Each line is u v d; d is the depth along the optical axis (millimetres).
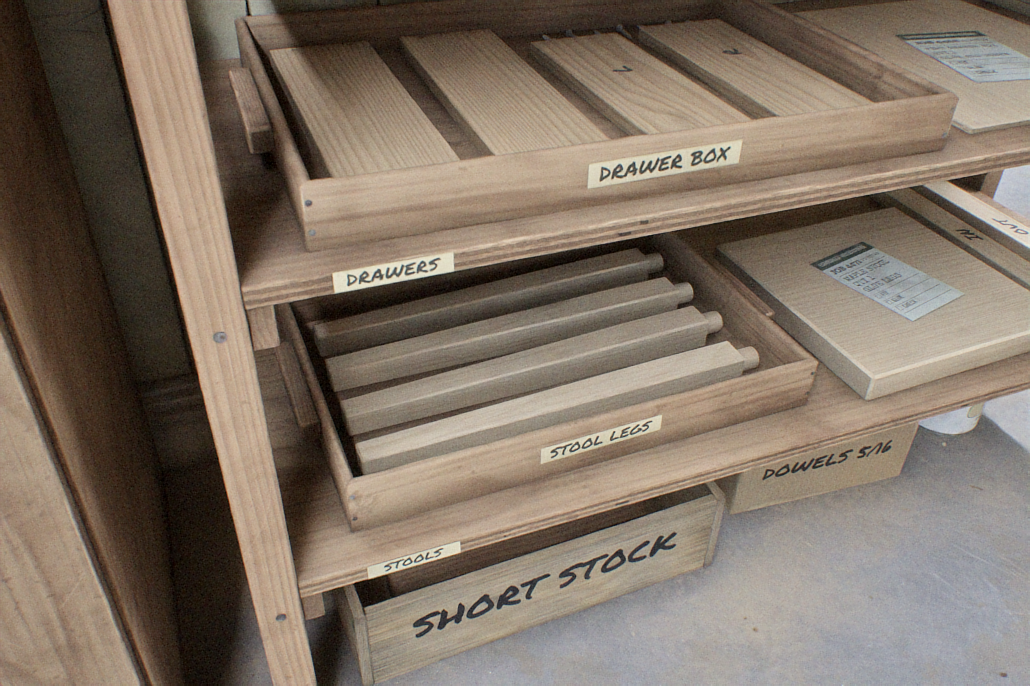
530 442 826
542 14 978
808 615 1040
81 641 648
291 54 876
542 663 982
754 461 898
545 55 892
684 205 682
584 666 980
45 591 610
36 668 647
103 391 806
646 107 782
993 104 848
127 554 744
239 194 682
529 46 955
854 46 841
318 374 975
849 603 1055
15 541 578
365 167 675
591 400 898
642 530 997
